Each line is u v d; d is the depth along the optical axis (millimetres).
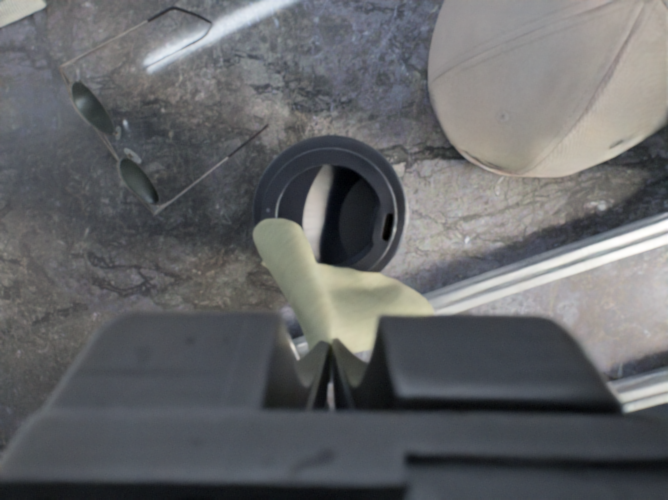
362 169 190
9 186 346
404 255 334
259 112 317
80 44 315
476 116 242
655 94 205
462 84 239
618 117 213
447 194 320
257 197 208
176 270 352
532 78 210
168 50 311
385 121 311
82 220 348
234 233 340
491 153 256
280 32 303
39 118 331
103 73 319
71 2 309
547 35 198
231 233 340
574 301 332
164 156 330
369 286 204
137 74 317
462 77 236
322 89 309
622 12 186
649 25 187
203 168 330
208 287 353
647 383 326
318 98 311
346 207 213
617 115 212
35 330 375
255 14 301
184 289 355
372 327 167
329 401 369
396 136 313
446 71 250
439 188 319
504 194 317
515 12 202
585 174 309
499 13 208
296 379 51
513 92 219
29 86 325
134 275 355
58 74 322
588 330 336
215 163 328
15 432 402
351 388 71
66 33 314
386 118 311
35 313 371
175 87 317
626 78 199
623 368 341
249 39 305
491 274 324
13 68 323
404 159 316
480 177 315
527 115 222
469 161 313
